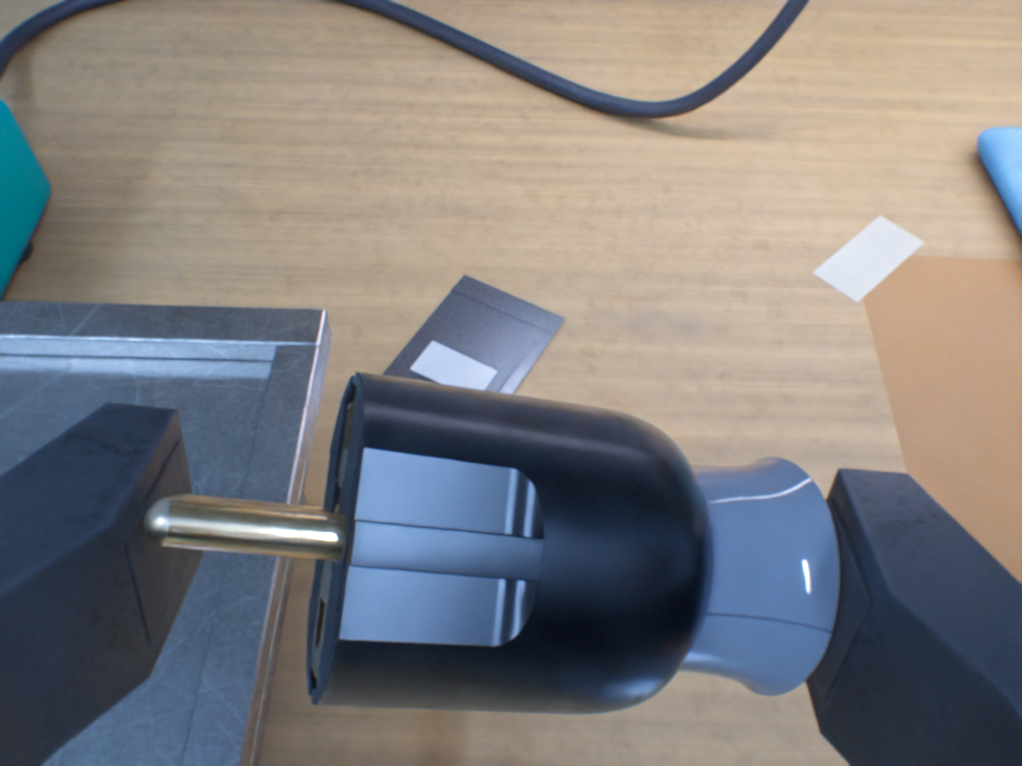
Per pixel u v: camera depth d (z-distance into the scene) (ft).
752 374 0.882
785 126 1.119
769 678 0.346
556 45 1.216
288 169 1.053
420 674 0.283
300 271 0.955
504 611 0.285
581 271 0.962
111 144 1.076
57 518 0.292
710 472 0.354
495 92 1.150
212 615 0.537
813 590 0.330
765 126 1.118
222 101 1.130
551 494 0.291
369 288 0.942
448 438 0.291
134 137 1.084
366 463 0.277
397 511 0.278
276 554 0.283
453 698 0.297
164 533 0.270
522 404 0.322
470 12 1.262
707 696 0.692
